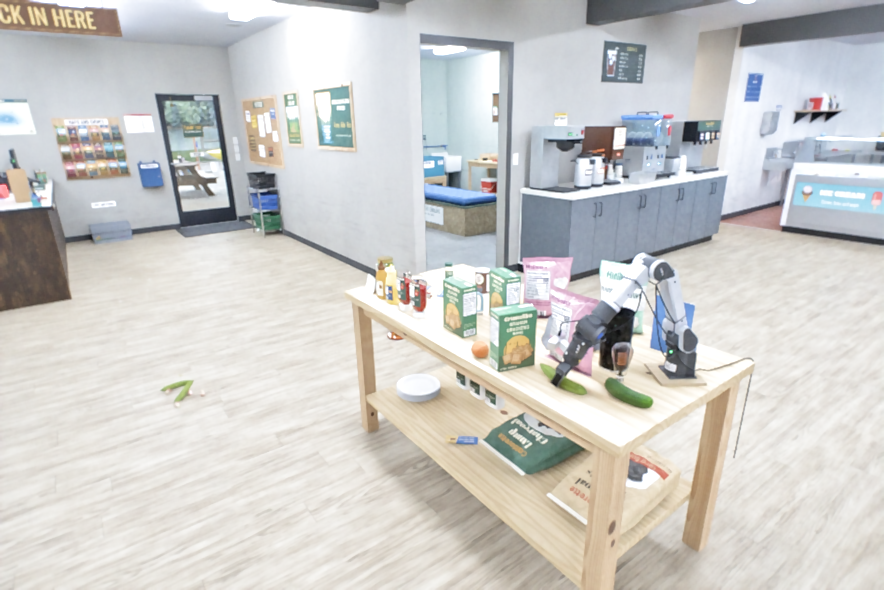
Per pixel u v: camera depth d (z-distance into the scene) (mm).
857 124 9500
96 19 3277
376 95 4608
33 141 6795
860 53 9251
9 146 6665
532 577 1841
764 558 1899
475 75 9664
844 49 9032
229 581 1850
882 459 2423
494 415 2430
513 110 4897
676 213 5852
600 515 1422
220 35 6832
